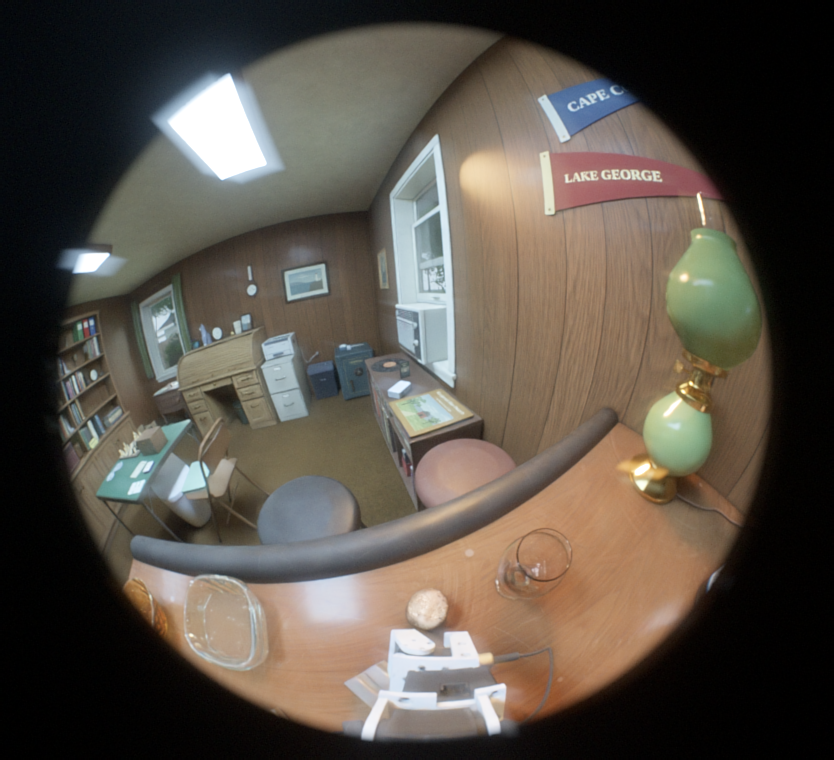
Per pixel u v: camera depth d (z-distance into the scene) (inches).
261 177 33.90
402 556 8.04
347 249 93.72
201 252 60.93
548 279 19.28
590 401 17.67
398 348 85.72
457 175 25.54
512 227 21.07
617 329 13.31
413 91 15.02
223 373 70.42
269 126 15.40
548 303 20.36
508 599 5.49
